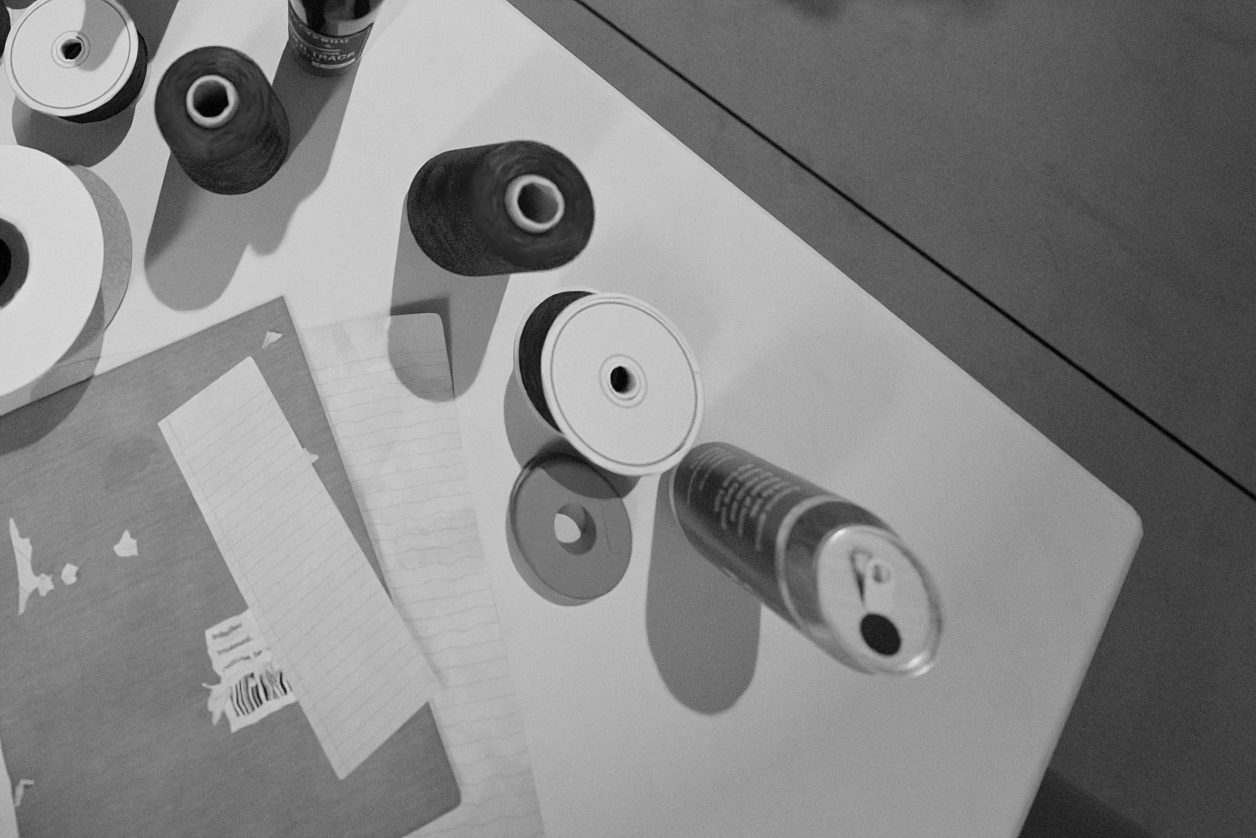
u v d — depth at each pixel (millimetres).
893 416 413
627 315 389
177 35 508
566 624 378
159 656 368
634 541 391
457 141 477
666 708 364
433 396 419
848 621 285
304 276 445
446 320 435
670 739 359
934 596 287
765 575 311
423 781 352
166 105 346
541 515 383
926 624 284
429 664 371
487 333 432
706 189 464
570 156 473
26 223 386
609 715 363
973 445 407
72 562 386
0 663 369
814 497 314
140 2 519
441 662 372
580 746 359
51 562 386
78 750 357
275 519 391
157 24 512
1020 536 391
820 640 289
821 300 437
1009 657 371
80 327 365
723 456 374
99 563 386
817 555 292
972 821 347
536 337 405
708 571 386
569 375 378
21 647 371
